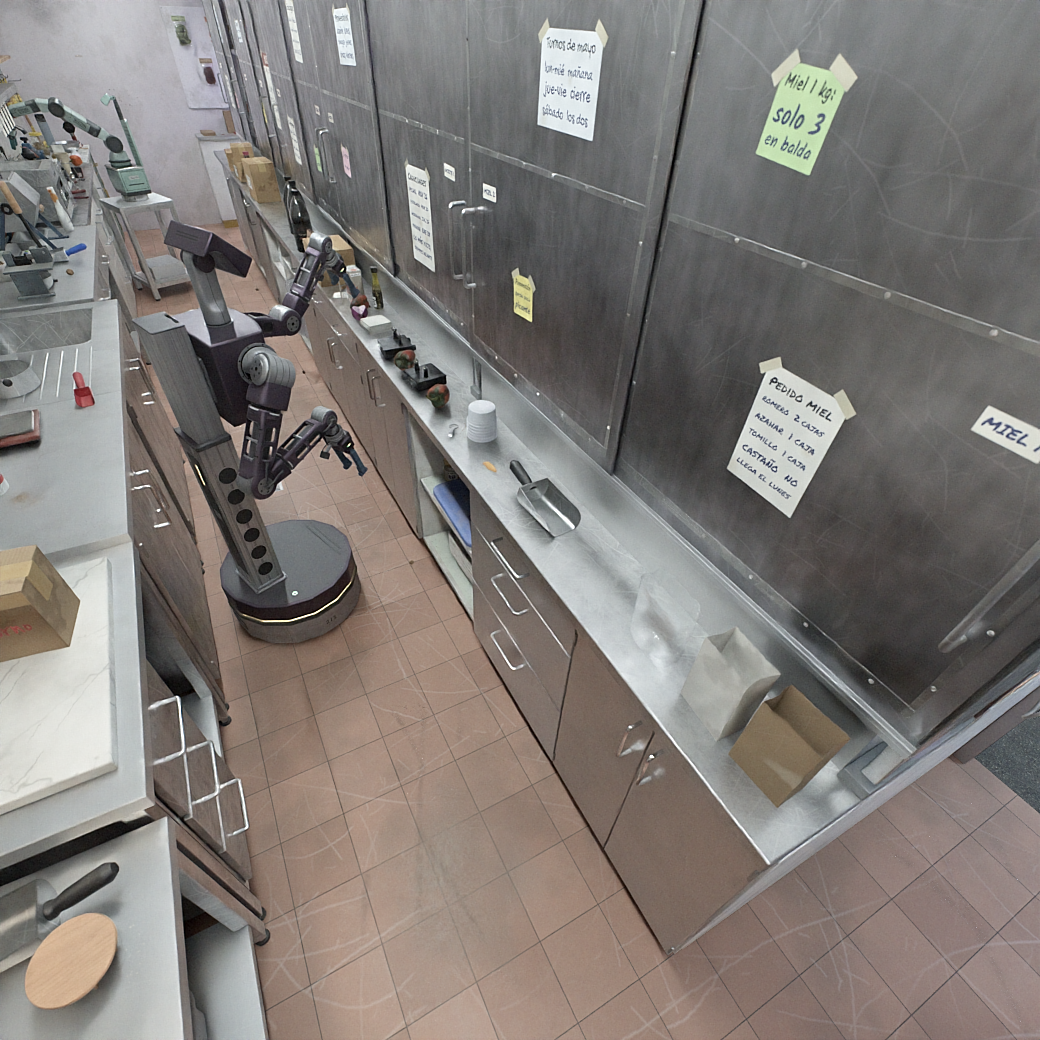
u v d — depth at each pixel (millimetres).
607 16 928
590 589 1323
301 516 2866
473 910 1603
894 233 660
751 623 1096
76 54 5506
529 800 1836
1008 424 617
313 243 2012
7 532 1421
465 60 1353
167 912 926
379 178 2143
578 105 1052
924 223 630
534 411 1588
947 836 1777
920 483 720
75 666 1135
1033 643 669
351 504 2947
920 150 613
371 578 2557
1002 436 625
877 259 685
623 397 1205
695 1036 1409
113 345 2235
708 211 881
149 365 4057
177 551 2004
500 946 1541
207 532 2760
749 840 919
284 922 1571
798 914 1611
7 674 1117
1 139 4483
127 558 1406
